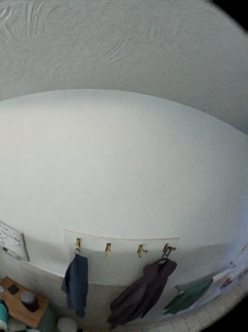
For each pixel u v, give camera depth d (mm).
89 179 411
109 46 194
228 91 184
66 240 399
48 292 432
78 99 415
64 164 417
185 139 386
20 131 433
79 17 105
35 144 426
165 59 197
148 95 396
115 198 404
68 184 416
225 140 366
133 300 311
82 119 413
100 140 408
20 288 397
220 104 268
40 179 424
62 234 418
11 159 436
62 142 418
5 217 442
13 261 447
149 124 397
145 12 79
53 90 422
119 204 403
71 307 357
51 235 422
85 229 411
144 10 74
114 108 405
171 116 390
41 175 424
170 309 279
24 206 431
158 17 82
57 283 424
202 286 272
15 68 237
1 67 207
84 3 69
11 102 441
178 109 387
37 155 425
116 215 404
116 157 405
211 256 359
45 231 424
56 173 419
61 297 425
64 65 271
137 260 396
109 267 404
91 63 265
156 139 395
